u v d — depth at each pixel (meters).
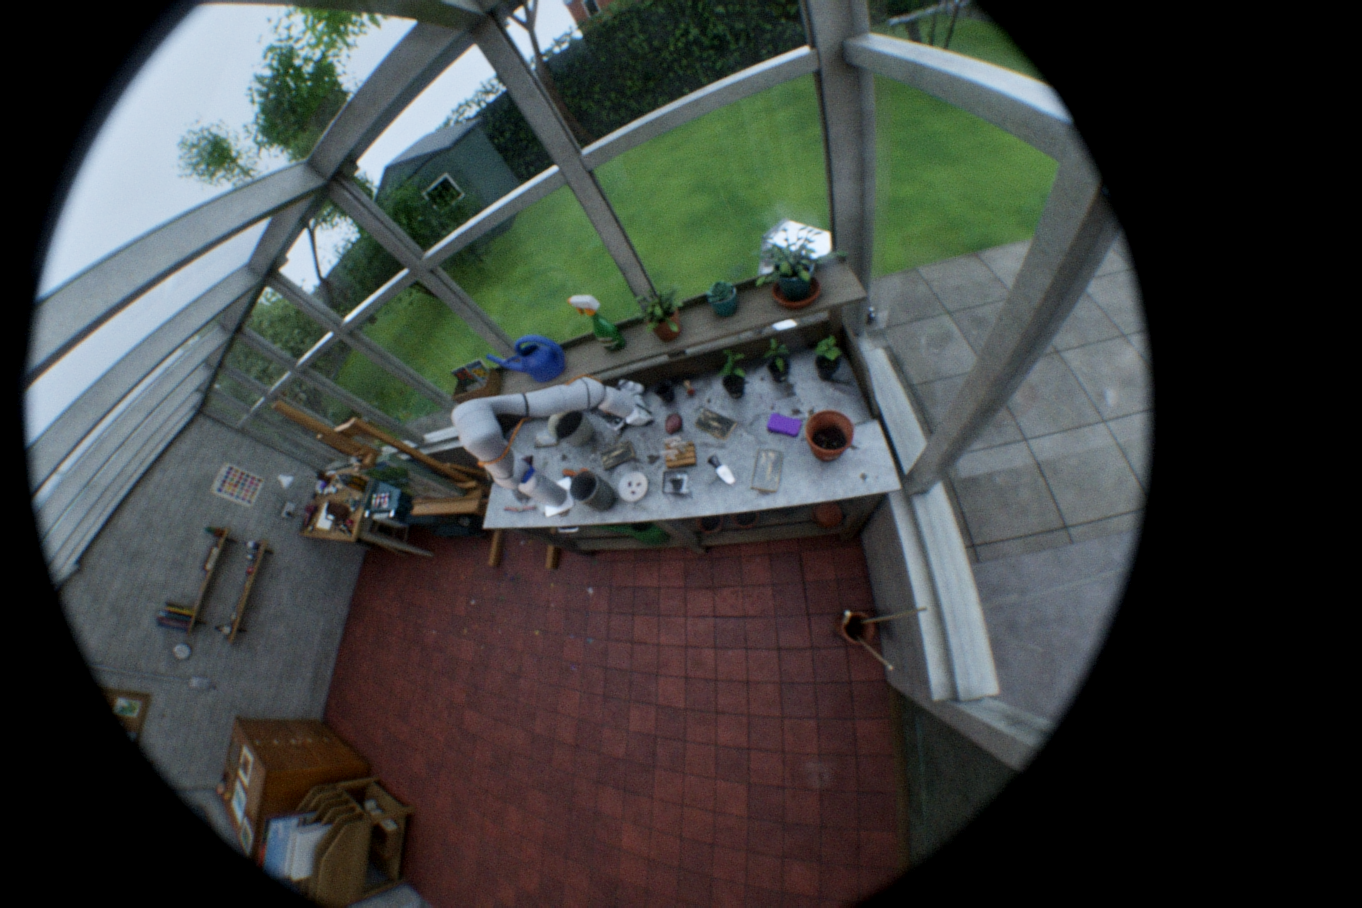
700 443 1.155
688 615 1.642
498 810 1.469
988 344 0.394
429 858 1.419
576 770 1.448
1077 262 0.219
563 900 1.065
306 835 1.167
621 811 1.245
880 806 0.820
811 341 1.094
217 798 1.447
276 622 2.461
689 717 1.373
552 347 1.105
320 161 0.740
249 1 0.176
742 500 0.985
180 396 1.484
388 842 1.431
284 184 0.680
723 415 1.138
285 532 2.765
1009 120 0.227
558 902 1.066
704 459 1.118
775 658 1.339
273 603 2.492
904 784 0.821
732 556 1.687
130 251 0.396
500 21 0.523
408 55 0.551
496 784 1.565
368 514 2.421
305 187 0.732
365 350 1.470
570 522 1.261
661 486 1.149
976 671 0.534
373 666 2.522
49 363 0.293
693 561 1.778
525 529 1.620
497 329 1.365
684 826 1.101
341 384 7.463
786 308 0.859
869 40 0.416
